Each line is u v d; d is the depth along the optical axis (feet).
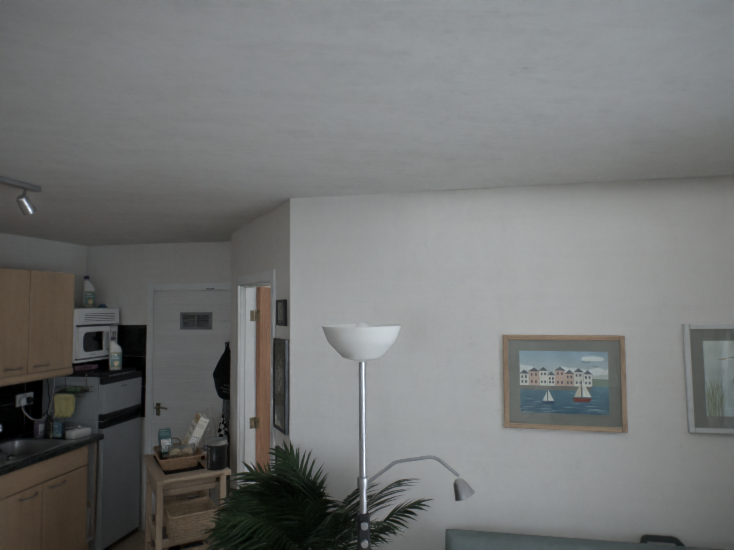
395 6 3.170
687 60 3.903
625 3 3.158
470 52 3.753
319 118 5.041
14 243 12.702
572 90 4.431
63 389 12.863
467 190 8.124
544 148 6.063
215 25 3.367
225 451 10.667
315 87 4.329
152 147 5.905
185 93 4.429
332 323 8.433
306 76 4.121
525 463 7.720
